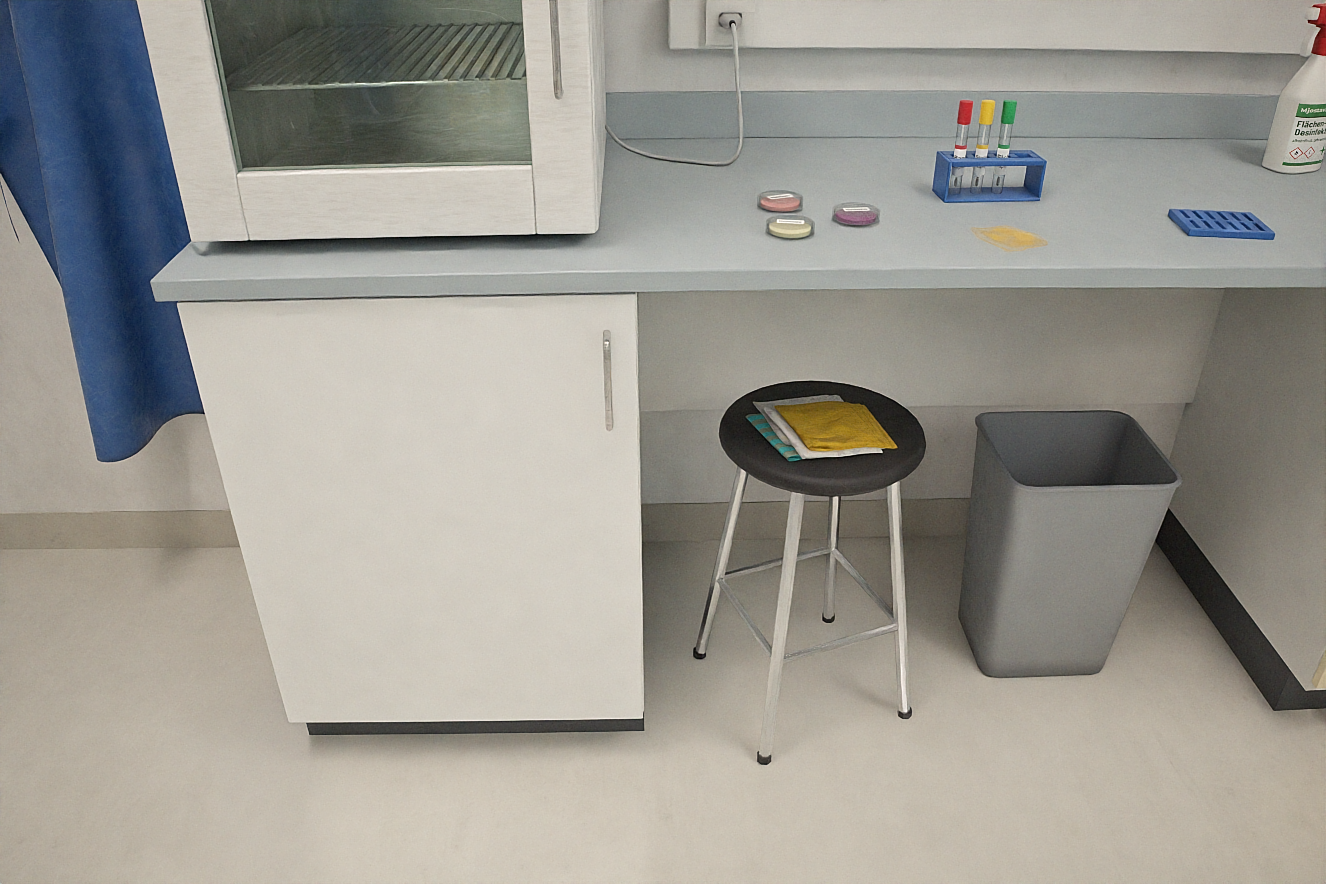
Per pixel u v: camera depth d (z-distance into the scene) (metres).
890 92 1.800
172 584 2.192
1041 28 1.712
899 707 1.846
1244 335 1.931
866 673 1.952
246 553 1.530
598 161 1.412
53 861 1.590
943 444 2.204
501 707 1.703
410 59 1.715
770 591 2.164
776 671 1.691
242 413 1.406
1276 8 1.696
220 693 1.914
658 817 1.672
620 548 1.537
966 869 1.578
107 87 1.708
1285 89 1.625
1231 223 1.423
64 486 2.218
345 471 1.458
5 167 1.823
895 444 1.583
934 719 1.849
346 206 1.321
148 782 1.730
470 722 1.815
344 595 1.574
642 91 1.811
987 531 1.852
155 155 1.774
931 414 2.164
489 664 1.653
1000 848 1.610
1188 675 1.932
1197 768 1.738
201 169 1.291
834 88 1.814
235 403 1.398
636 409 1.415
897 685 1.825
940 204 1.517
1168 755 1.765
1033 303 2.004
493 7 1.675
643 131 1.828
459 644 1.629
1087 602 1.828
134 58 1.682
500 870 1.586
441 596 1.578
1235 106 1.817
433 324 1.343
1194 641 2.013
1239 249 1.361
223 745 1.804
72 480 2.210
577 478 1.471
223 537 2.291
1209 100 1.811
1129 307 2.011
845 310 2.005
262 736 1.823
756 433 1.620
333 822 1.663
